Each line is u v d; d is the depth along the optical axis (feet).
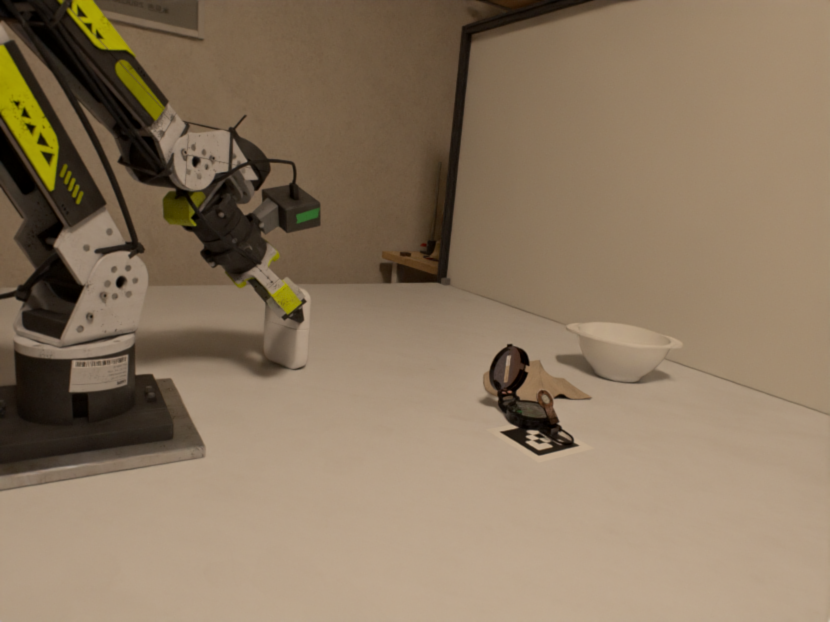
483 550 1.377
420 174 6.682
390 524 1.446
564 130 3.869
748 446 2.148
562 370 2.875
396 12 6.068
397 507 1.524
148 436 1.662
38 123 1.409
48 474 1.480
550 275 4.025
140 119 1.674
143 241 5.234
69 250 1.551
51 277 1.661
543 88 4.022
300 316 2.400
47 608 1.083
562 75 3.868
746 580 1.360
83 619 1.065
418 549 1.357
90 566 1.203
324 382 2.396
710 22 2.989
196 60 5.137
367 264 6.567
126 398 1.737
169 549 1.277
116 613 1.086
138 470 1.588
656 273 3.307
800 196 2.654
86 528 1.323
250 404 2.102
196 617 1.093
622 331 3.033
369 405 2.196
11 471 1.457
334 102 5.920
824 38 2.553
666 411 2.435
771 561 1.445
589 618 1.187
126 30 4.802
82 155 4.831
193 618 1.090
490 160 4.541
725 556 1.447
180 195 1.958
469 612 1.171
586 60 3.690
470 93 4.731
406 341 3.136
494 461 1.836
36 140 1.412
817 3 2.572
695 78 3.068
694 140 3.084
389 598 1.189
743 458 2.038
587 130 3.702
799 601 1.304
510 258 4.378
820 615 1.265
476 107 4.670
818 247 2.599
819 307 2.604
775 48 2.726
